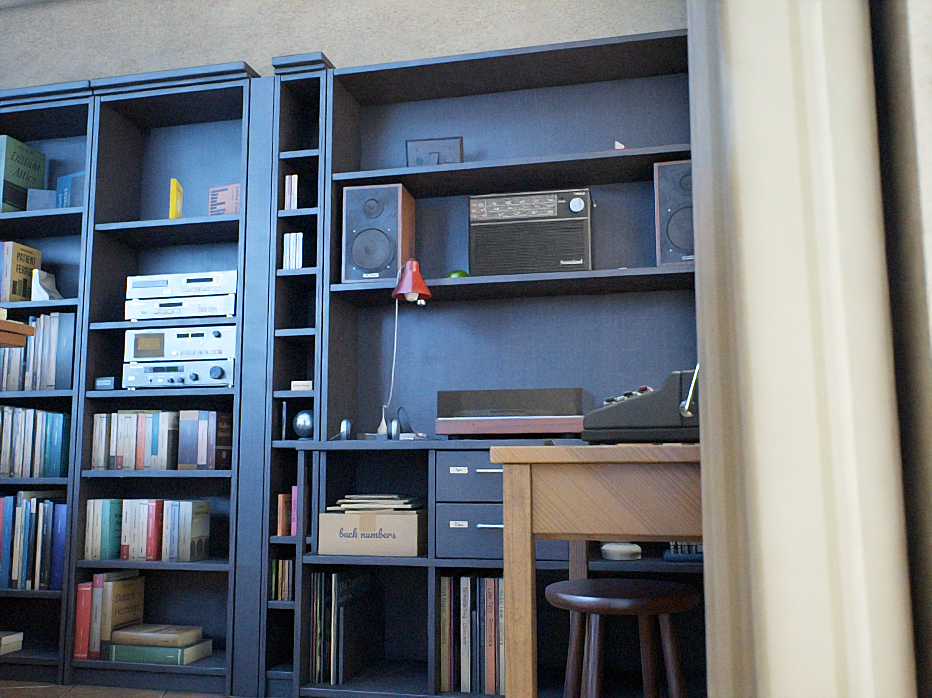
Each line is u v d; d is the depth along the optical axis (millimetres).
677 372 1439
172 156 3378
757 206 843
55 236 3459
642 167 2797
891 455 844
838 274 809
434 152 3005
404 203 2915
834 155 877
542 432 2495
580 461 1362
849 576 775
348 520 2597
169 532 2933
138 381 2994
